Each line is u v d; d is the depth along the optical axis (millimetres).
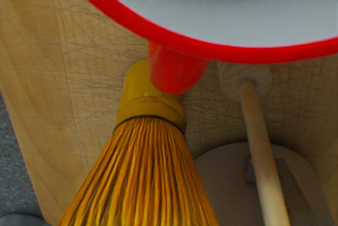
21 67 189
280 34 66
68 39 175
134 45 174
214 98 191
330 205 243
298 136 204
